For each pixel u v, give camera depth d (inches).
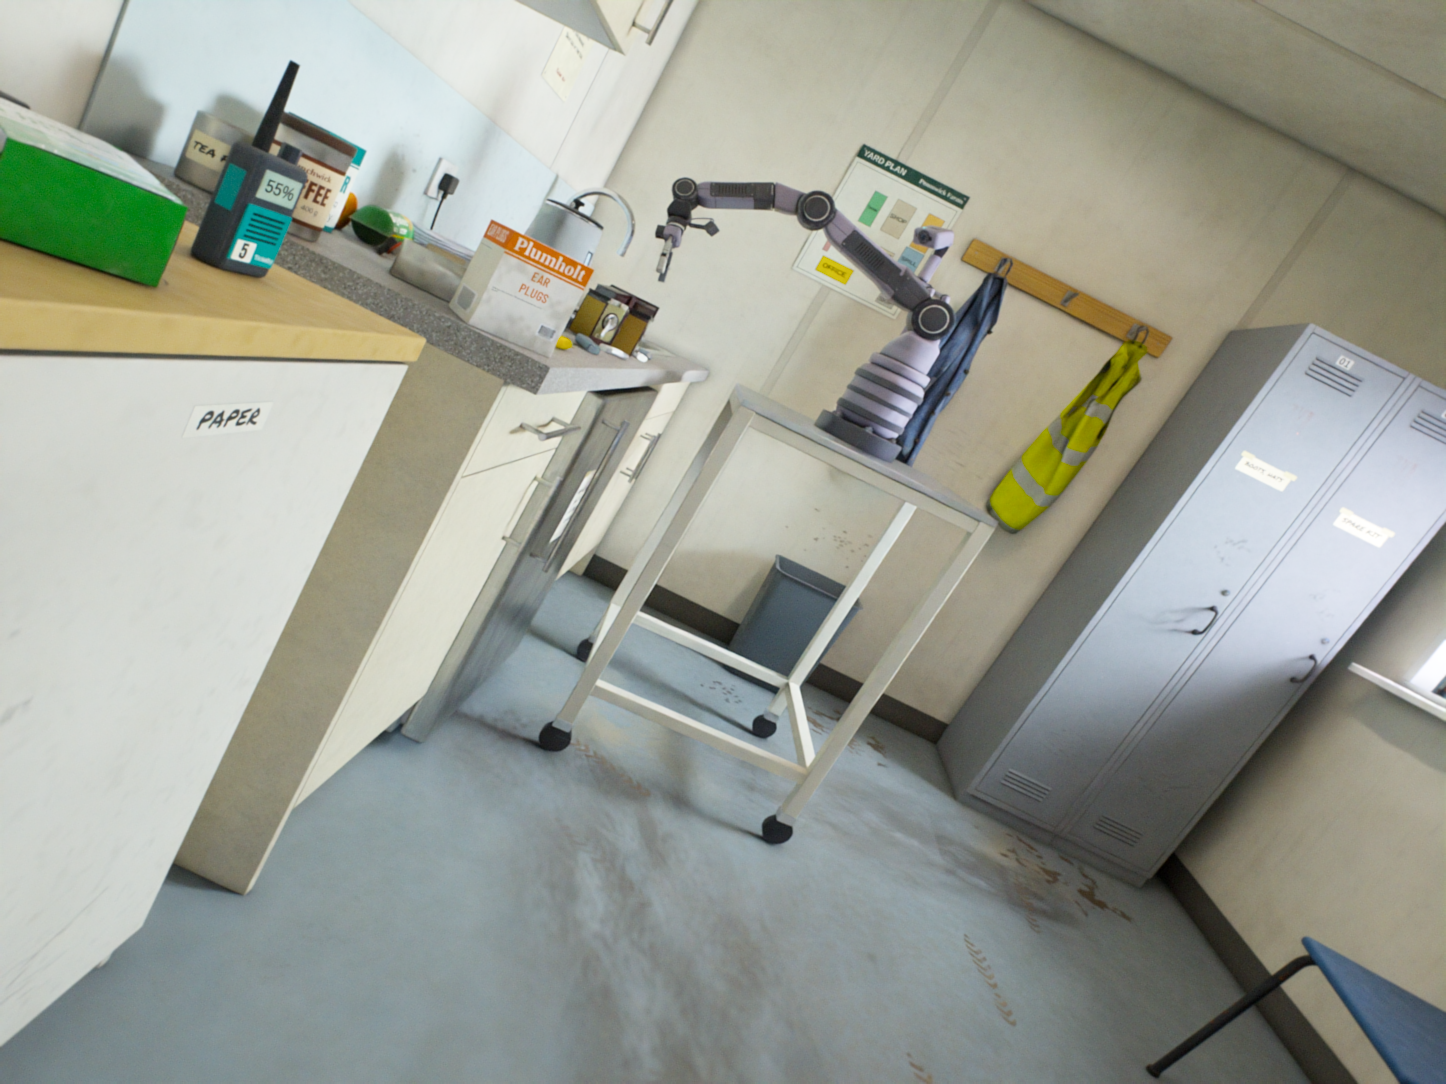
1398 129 94.59
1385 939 85.22
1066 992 78.87
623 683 97.01
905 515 93.09
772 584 112.02
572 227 64.43
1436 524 98.20
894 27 106.96
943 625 123.04
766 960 63.64
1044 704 105.96
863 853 85.79
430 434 41.55
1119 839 109.14
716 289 115.16
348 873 53.00
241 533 28.83
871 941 72.16
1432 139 93.46
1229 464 98.30
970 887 89.56
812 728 110.58
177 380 21.55
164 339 20.25
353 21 52.16
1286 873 100.08
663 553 71.48
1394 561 99.40
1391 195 107.28
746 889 70.86
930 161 109.98
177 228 20.95
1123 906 103.14
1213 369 110.12
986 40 106.59
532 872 60.82
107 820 31.23
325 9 49.48
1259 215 108.77
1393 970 82.86
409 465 41.96
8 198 18.77
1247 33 90.88
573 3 55.25
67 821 28.55
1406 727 96.14
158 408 21.46
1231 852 109.40
